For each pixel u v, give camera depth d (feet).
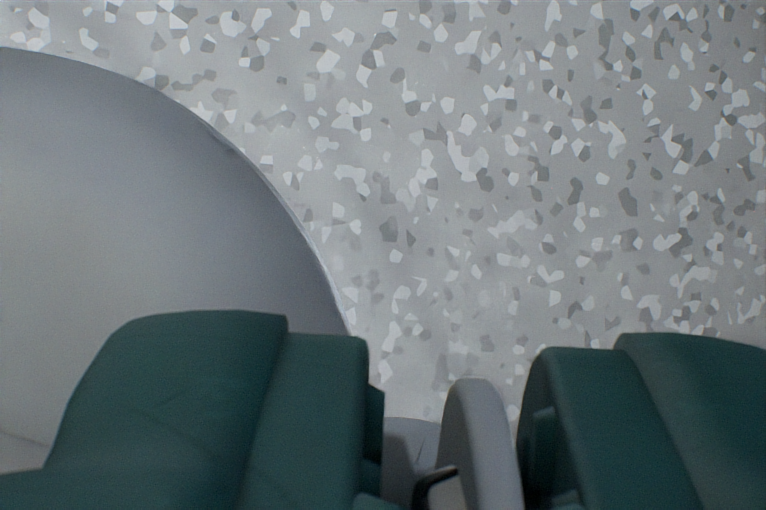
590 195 0.961
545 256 0.951
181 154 0.282
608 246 0.967
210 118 0.865
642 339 0.213
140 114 0.285
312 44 0.885
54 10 0.828
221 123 0.867
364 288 0.906
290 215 0.304
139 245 0.268
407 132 0.911
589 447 0.175
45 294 0.270
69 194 0.268
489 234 0.935
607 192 0.965
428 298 0.922
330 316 0.295
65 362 0.271
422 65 0.912
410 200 0.914
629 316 0.976
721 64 0.992
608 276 0.969
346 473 0.165
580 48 0.952
